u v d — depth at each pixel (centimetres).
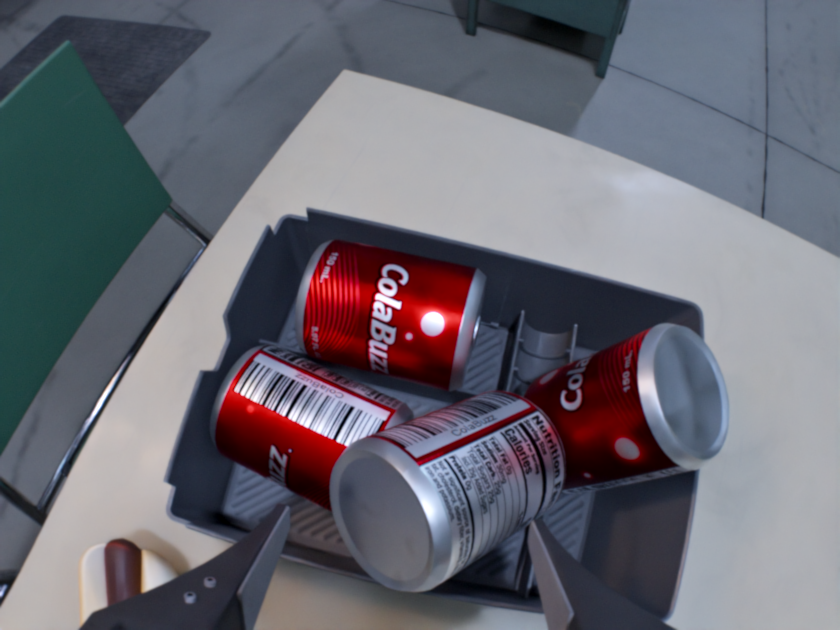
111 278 60.1
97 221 55.8
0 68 172.2
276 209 40.8
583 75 154.7
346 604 28.7
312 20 168.8
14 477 102.4
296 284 36.5
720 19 175.4
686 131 144.9
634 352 22.8
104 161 54.0
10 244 46.2
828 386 33.6
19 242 47.2
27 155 44.9
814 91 158.3
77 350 116.6
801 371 34.2
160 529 30.4
